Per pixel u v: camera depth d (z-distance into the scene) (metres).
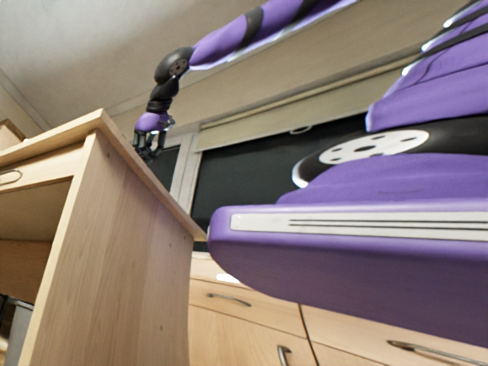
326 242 0.458
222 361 1.364
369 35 2.122
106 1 2.379
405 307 0.545
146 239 0.784
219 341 1.388
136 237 0.749
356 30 2.173
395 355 1.239
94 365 0.591
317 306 0.635
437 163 0.570
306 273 0.528
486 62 0.623
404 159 0.581
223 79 2.480
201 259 1.866
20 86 3.371
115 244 0.680
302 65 2.204
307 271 0.521
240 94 2.317
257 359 1.324
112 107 3.176
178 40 2.480
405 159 0.580
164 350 0.788
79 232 0.589
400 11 2.125
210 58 0.755
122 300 0.682
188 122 2.456
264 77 2.292
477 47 0.637
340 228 0.459
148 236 0.792
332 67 2.108
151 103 0.825
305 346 1.293
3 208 1.072
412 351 1.235
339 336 1.279
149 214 0.804
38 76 3.148
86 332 0.583
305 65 2.194
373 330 1.266
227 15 2.350
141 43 2.541
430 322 0.567
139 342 0.715
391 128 0.621
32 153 0.849
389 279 0.486
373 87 2.023
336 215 0.466
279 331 1.326
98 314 0.615
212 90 2.484
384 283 0.499
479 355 1.212
